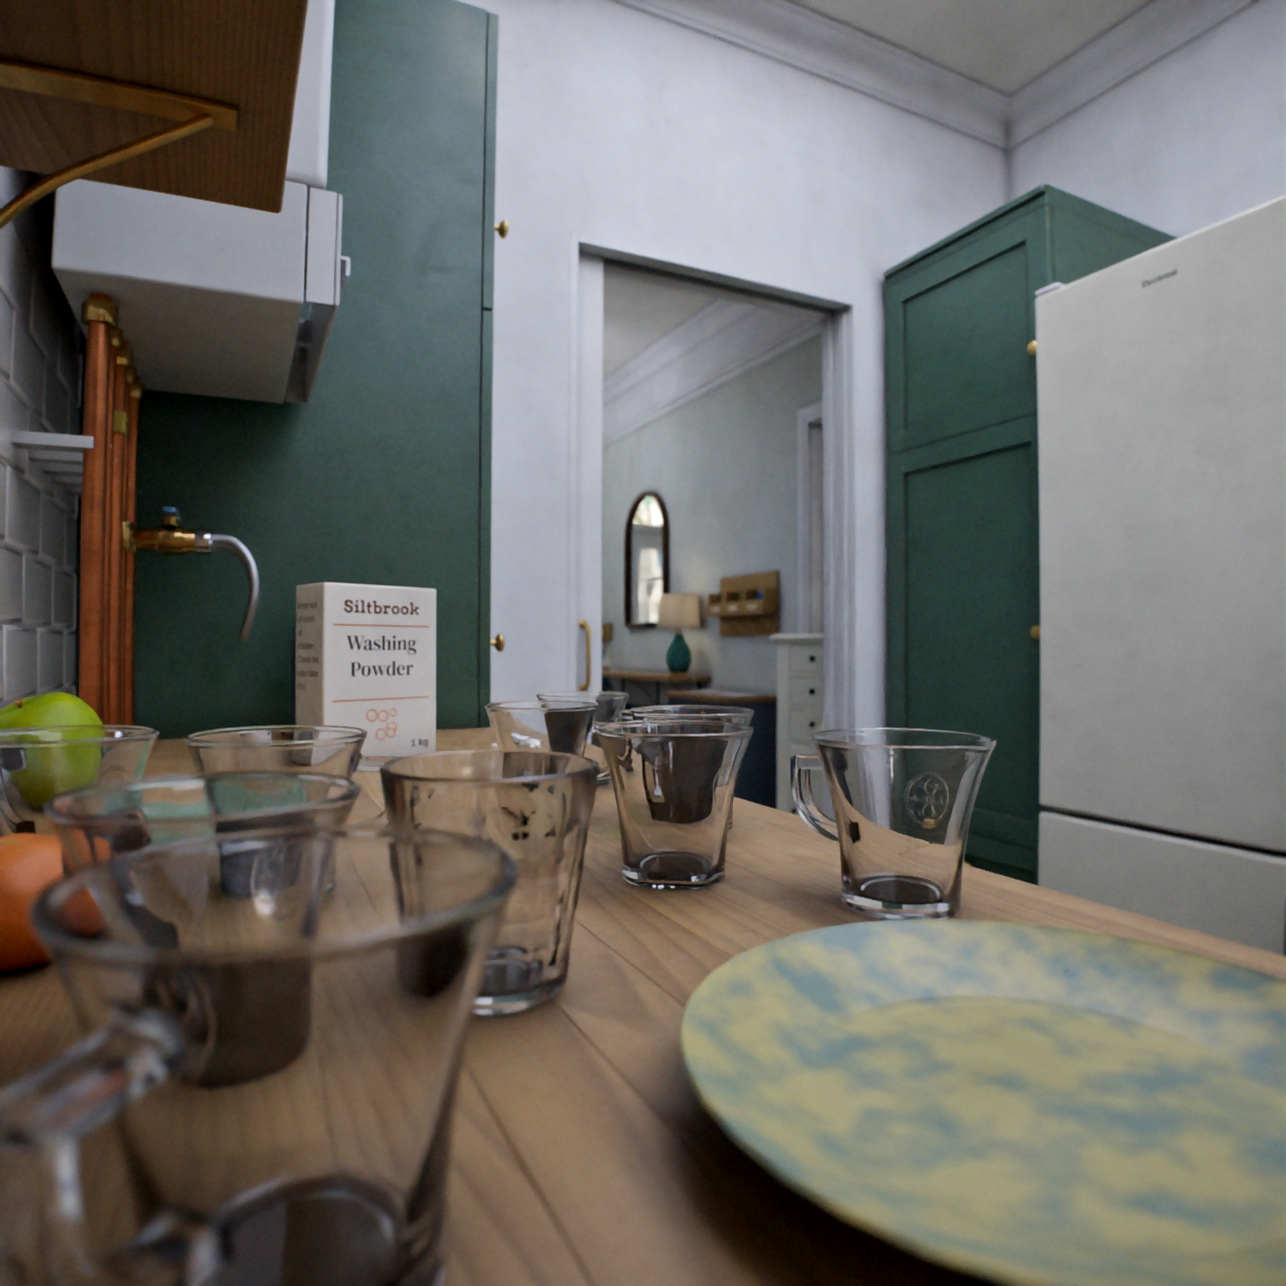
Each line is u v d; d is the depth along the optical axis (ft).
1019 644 6.594
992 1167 0.645
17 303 2.565
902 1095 0.758
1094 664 5.676
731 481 13.967
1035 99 8.316
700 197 7.135
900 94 8.086
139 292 2.670
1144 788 5.336
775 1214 0.622
